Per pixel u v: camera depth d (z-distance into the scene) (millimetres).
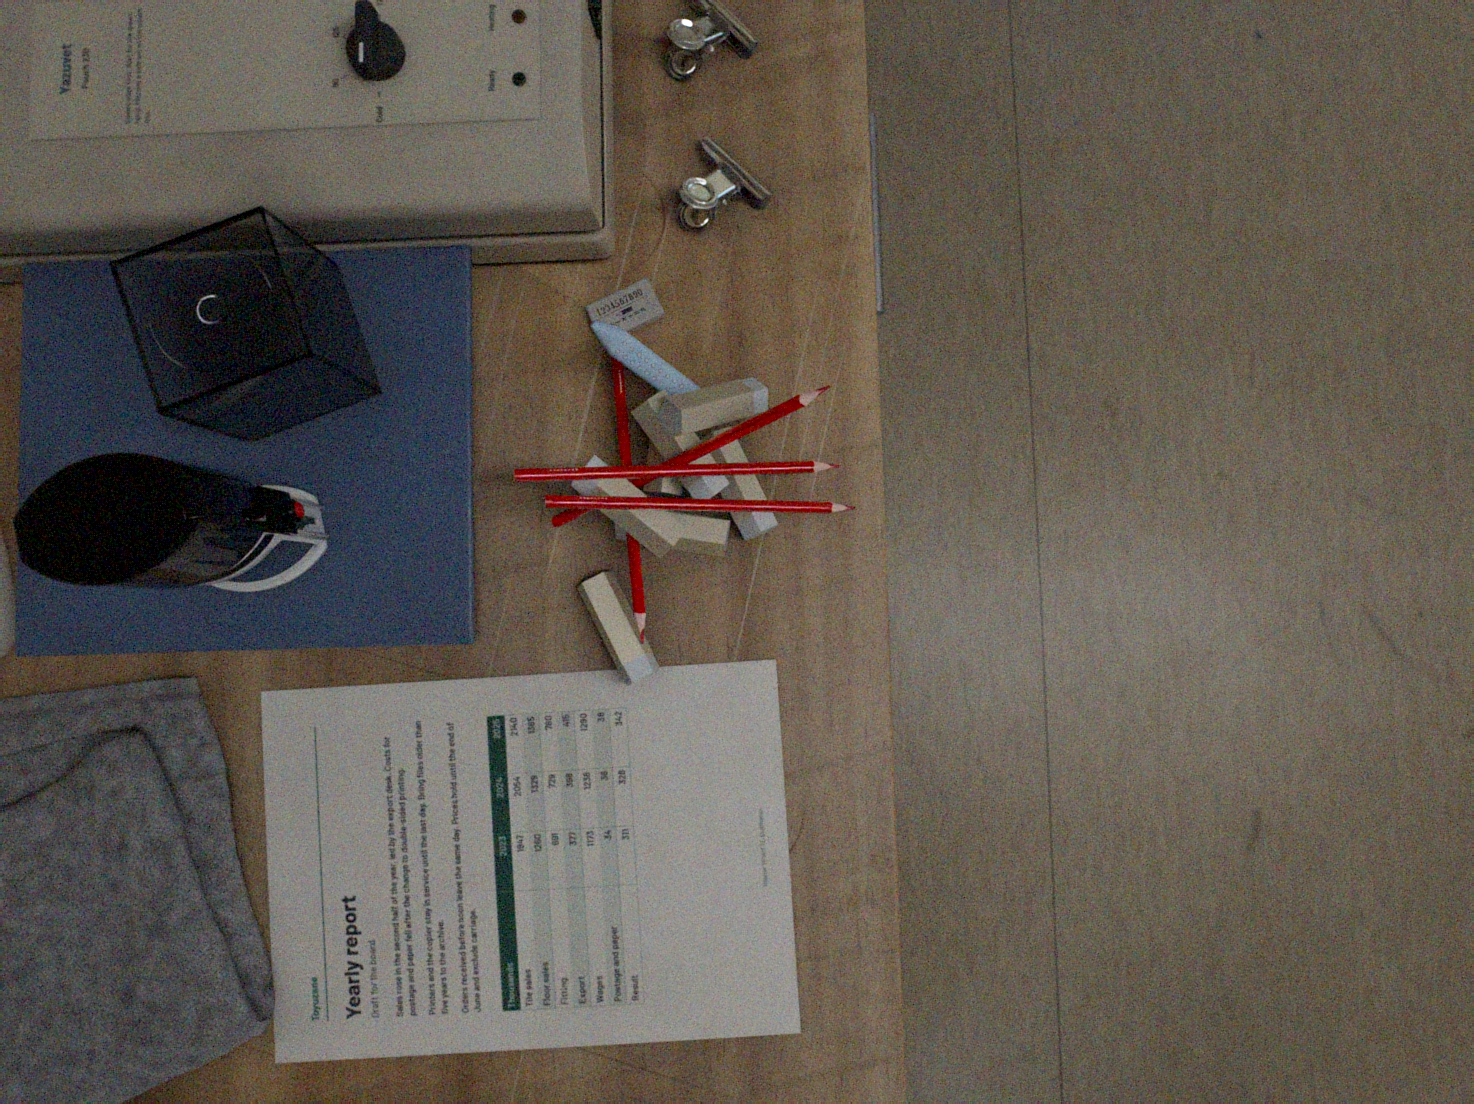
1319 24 1467
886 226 1451
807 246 550
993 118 1461
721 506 505
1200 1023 1375
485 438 545
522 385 546
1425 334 1436
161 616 497
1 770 518
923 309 1442
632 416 545
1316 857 1388
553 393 546
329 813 531
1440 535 1417
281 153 451
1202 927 1383
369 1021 524
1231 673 1406
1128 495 1423
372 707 534
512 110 447
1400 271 1442
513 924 527
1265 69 1463
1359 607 1411
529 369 547
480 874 528
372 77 445
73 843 500
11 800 517
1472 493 1420
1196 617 1411
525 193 462
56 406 505
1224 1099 1368
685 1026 523
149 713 527
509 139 450
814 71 557
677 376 509
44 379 506
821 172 553
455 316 506
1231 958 1380
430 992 525
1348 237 1446
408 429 503
